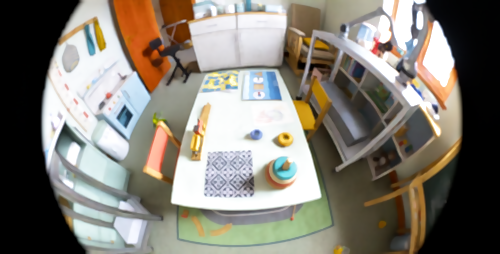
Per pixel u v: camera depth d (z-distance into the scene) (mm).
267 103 597
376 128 744
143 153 954
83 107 456
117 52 859
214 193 349
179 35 3468
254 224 639
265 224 636
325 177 810
